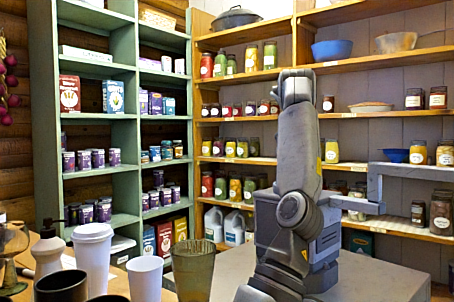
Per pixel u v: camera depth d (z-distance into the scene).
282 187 0.429
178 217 2.445
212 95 2.573
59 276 0.603
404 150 1.700
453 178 0.646
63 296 0.533
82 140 2.059
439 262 1.765
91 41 2.090
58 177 1.640
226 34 2.216
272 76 2.125
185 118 2.367
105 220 1.894
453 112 1.449
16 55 1.744
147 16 2.114
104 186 2.200
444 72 1.710
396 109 1.854
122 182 2.154
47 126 1.686
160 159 2.392
